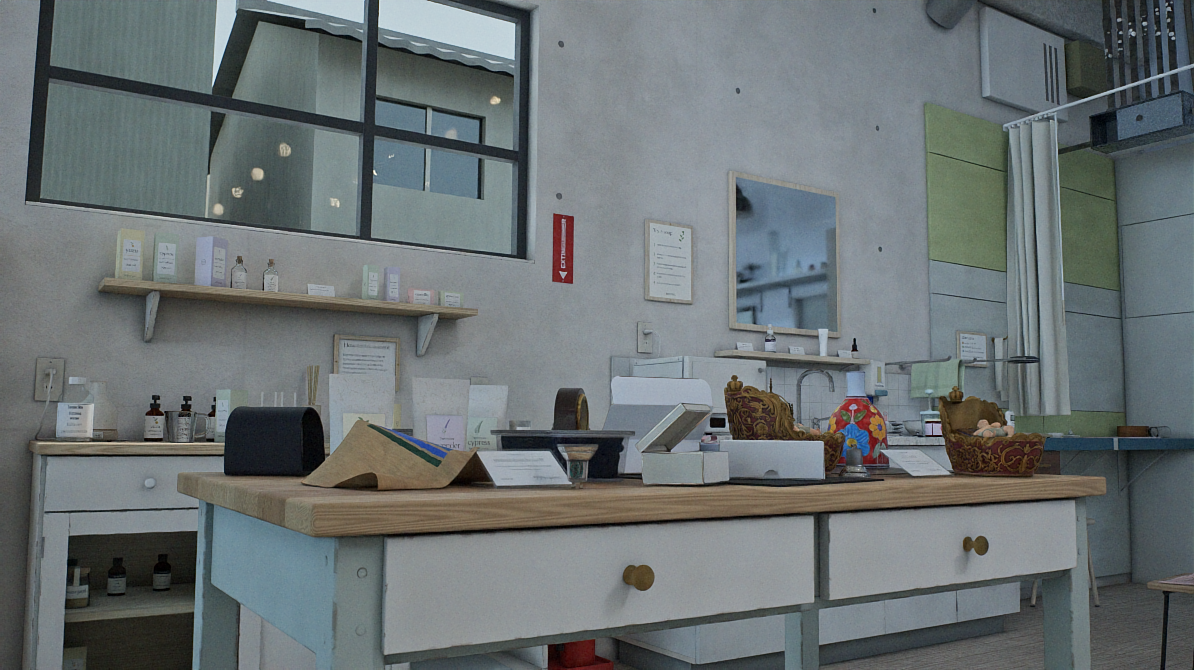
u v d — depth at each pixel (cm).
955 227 490.7
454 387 150.0
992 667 352.5
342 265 315.4
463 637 97.5
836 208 442.9
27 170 273.4
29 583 243.4
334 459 119.8
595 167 373.3
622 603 108.3
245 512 110.5
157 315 283.3
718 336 400.9
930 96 490.6
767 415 154.1
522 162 363.7
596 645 357.5
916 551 136.1
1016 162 506.5
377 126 333.1
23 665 249.7
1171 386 546.3
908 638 383.8
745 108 419.1
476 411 167.5
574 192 367.2
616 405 148.2
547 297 357.2
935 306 477.1
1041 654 373.5
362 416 138.9
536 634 102.1
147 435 270.8
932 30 495.8
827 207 439.6
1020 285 506.4
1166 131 476.1
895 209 468.7
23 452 261.8
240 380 295.0
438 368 331.2
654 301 384.1
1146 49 491.8
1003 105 525.3
